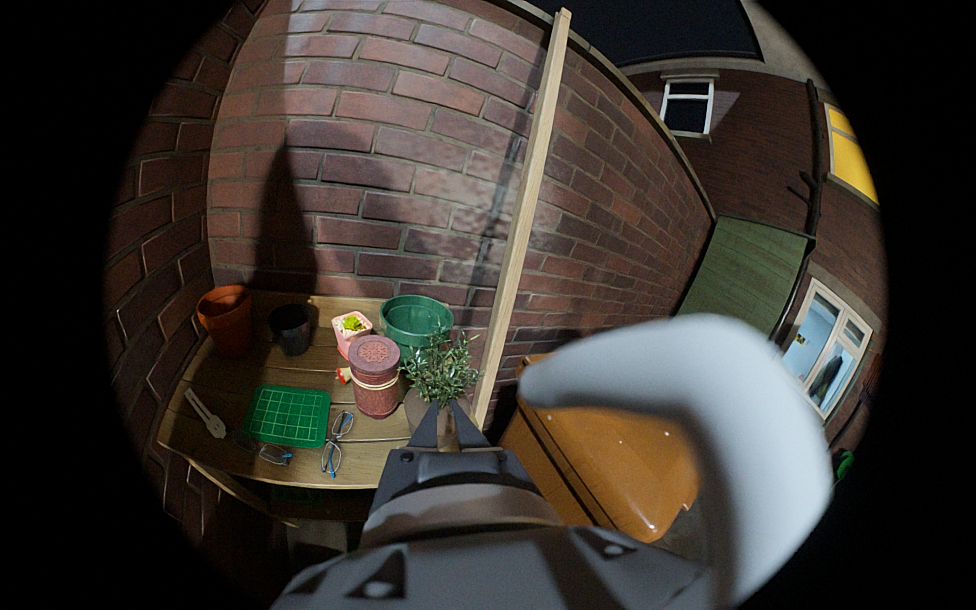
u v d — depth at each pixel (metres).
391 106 0.350
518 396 0.528
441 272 0.606
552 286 0.807
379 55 0.266
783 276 0.696
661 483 0.249
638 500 0.230
